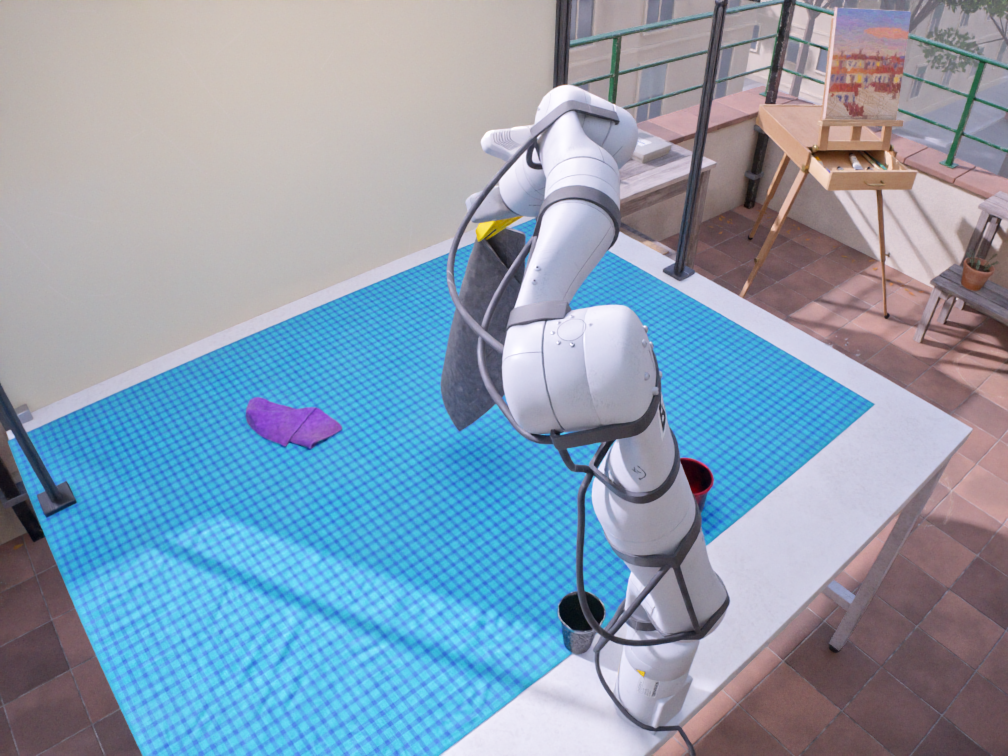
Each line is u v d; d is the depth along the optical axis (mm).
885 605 2178
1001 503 2475
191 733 1022
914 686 1976
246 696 1069
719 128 3581
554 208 658
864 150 2966
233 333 1738
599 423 557
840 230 3790
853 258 3693
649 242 3127
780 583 1226
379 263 1955
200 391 1580
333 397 1569
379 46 1630
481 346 667
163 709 1048
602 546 1284
